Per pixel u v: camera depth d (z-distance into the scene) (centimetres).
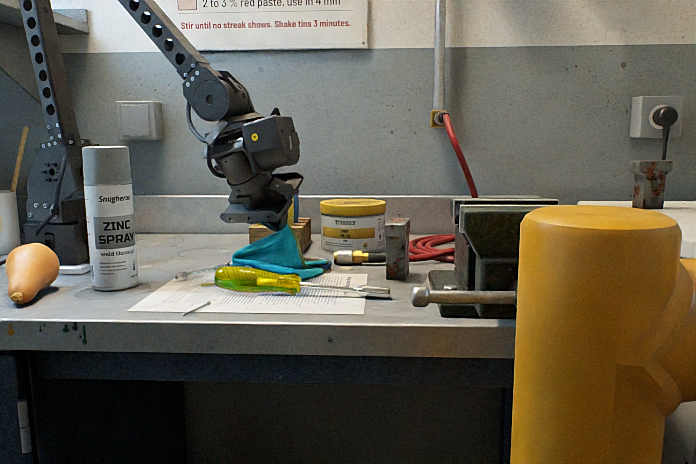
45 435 79.9
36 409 77.8
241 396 140.4
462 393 136.9
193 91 81.8
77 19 126.5
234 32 125.6
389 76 126.0
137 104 125.3
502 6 122.3
